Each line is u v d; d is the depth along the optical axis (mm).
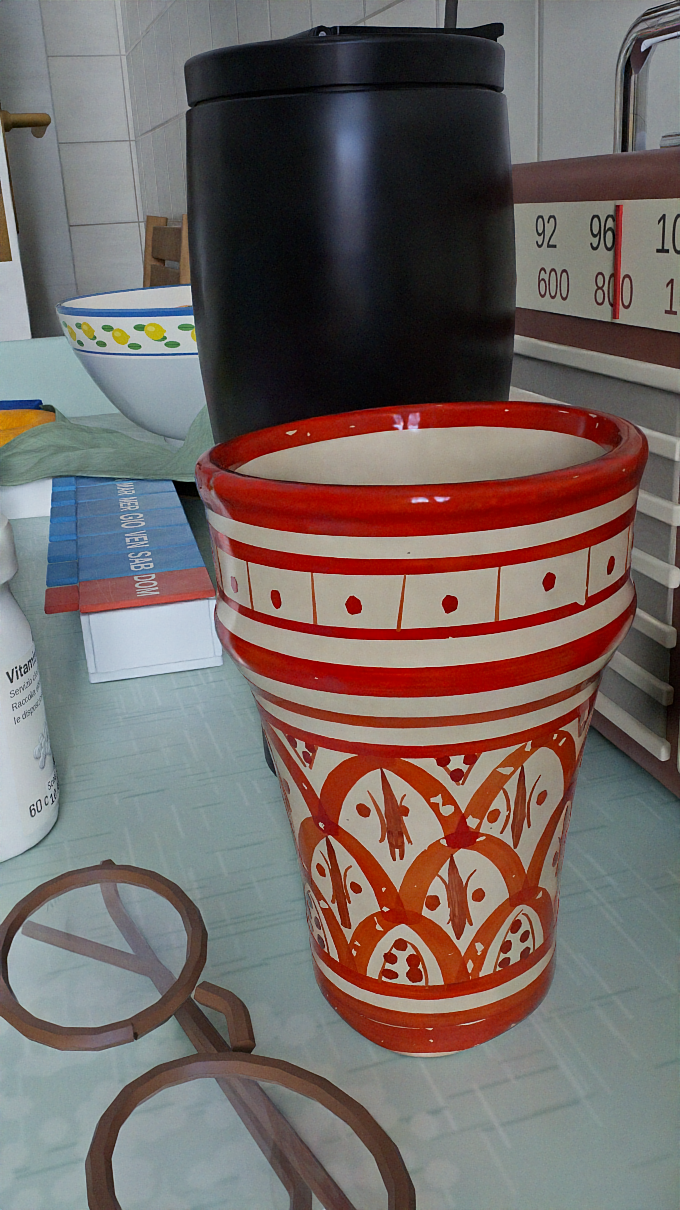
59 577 416
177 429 744
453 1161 191
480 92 248
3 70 2034
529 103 630
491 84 253
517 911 206
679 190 238
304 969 241
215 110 248
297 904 264
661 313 249
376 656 172
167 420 737
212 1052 207
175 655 397
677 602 261
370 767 186
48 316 2188
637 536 272
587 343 283
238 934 254
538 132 625
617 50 539
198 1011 216
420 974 206
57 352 1150
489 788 188
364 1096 206
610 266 267
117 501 521
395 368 254
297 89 239
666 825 288
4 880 280
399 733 181
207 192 256
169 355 690
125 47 2084
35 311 2180
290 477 224
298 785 201
